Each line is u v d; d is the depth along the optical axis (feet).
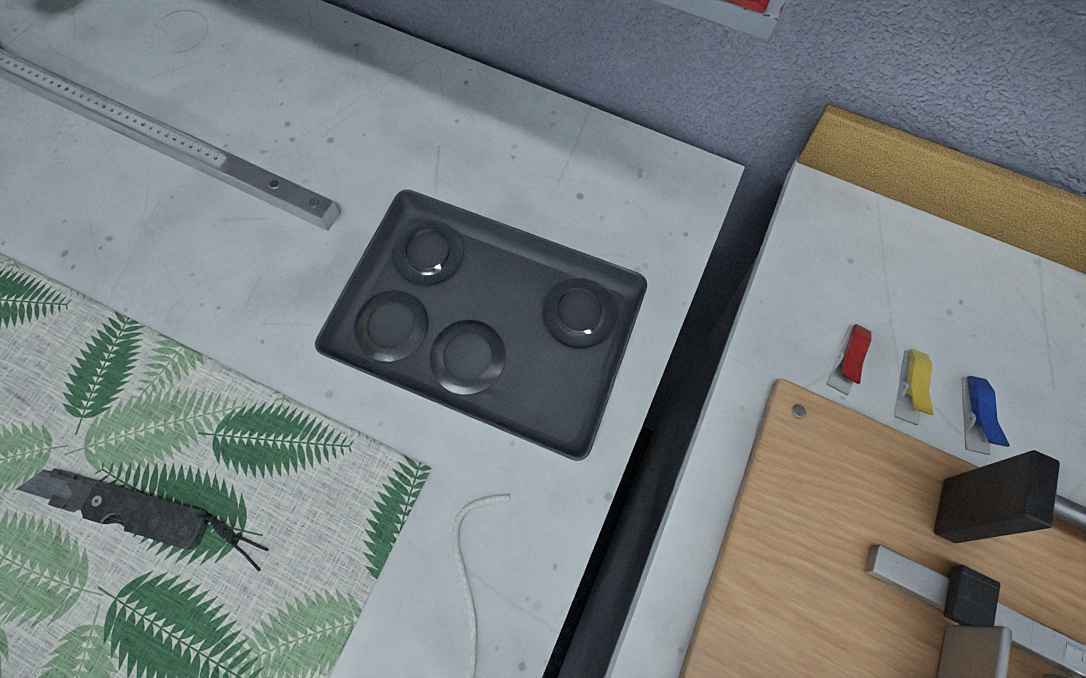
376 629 1.443
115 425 1.631
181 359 1.699
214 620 1.449
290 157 1.969
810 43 1.556
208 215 1.885
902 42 1.449
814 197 1.747
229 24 2.195
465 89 2.076
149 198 1.910
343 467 1.585
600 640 2.184
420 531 1.527
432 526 1.532
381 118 2.029
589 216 1.880
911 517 1.352
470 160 1.962
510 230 1.786
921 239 1.693
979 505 1.216
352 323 1.729
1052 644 1.219
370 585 1.475
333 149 1.980
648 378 1.679
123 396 1.661
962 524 1.245
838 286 1.638
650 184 1.925
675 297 1.773
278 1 2.238
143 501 1.523
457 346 1.703
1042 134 1.473
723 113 1.866
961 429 1.487
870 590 1.295
